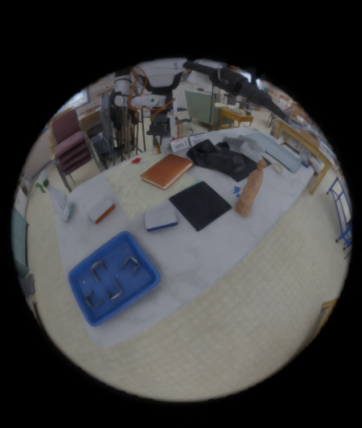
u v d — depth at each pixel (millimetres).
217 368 752
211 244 494
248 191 456
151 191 608
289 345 751
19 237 999
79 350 729
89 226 526
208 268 454
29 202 1655
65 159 1050
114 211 560
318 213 1515
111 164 1897
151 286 396
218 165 661
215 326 952
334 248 1223
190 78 238
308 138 1183
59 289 1018
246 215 544
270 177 684
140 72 374
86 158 1278
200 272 448
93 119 2337
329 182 2052
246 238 504
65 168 1135
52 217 1446
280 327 881
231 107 2020
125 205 573
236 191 615
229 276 1151
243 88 193
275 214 560
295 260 1192
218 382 662
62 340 730
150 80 452
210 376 709
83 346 767
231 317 982
